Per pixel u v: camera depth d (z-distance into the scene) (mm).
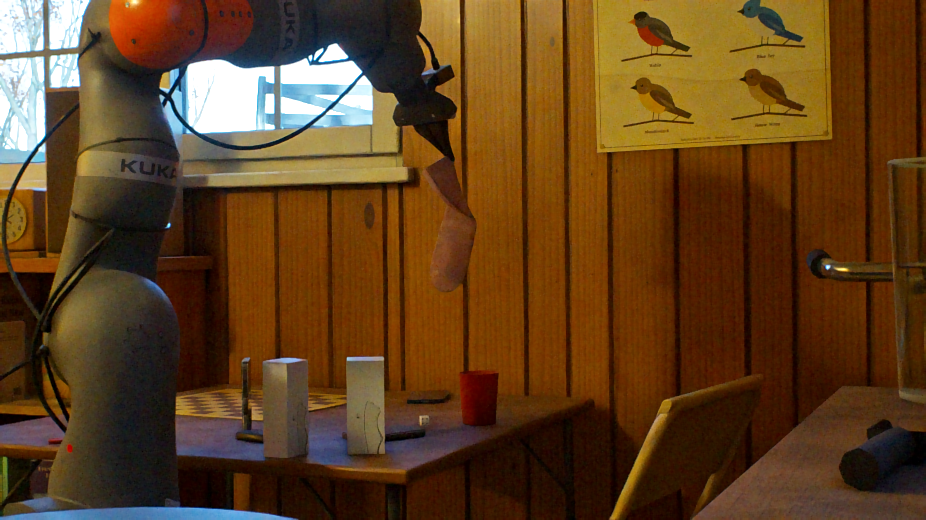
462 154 2689
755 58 2448
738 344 2468
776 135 2432
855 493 740
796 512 690
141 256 1791
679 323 2520
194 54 1742
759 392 2191
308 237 2832
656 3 2521
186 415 2335
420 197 2725
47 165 2766
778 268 2438
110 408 1667
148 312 1692
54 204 2761
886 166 2360
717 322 2483
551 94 2611
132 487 1696
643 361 2541
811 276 2414
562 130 2602
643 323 2540
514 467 2649
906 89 2345
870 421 1031
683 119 2501
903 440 803
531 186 2629
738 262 2466
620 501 1871
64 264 1764
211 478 2936
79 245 1751
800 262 2422
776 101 2432
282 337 2860
